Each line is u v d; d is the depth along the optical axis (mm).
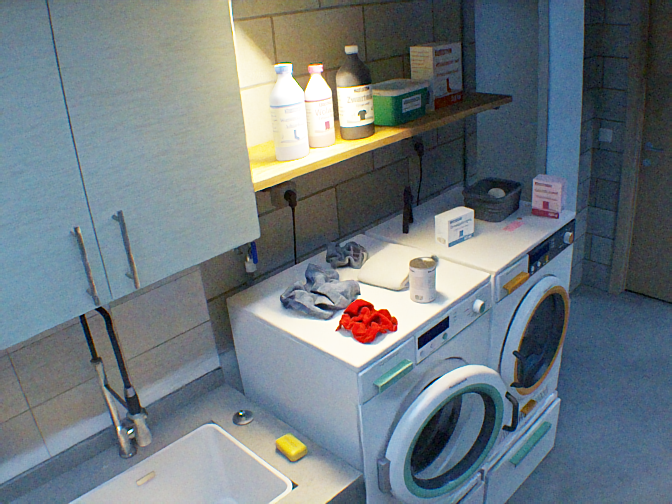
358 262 1888
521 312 1973
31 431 1448
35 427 1455
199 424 1717
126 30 1067
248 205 1388
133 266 1158
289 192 1843
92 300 1154
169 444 1642
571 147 3572
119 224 1121
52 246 1067
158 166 1194
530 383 2178
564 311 2229
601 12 3311
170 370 1743
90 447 1583
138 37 1089
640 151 3533
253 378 1837
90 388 1557
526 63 4072
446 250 1965
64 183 1056
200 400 1823
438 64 1995
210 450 1741
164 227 1239
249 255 1795
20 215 1008
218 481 1790
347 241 2095
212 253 1346
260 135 1787
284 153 1572
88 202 1101
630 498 2324
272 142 1789
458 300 1682
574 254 3865
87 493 1466
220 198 1326
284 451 1563
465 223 1999
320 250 2095
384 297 1712
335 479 1483
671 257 3622
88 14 1005
